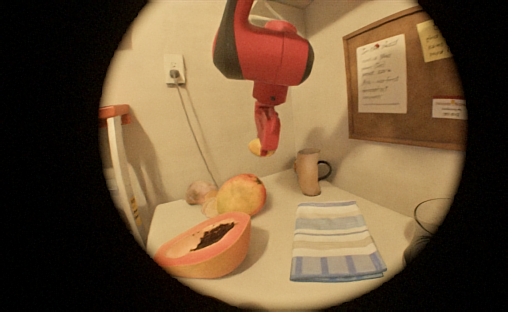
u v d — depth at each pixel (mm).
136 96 527
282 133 854
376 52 445
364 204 444
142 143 545
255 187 420
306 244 307
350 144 585
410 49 366
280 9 636
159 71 562
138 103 532
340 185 649
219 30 229
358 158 562
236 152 733
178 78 584
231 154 722
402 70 393
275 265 278
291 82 295
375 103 474
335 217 383
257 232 375
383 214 387
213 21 649
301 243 310
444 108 320
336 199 490
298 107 830
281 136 851
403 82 396
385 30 411
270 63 258
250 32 240
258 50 246
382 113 460
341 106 598
